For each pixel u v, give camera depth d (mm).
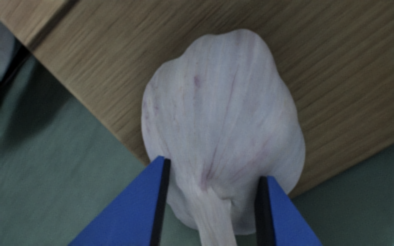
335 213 163
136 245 84
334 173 168
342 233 156
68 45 137
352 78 139
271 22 128
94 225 86
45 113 589
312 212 171
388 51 132
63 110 530
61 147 455
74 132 450
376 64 135
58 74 144
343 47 132
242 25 129
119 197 93
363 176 163
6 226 447
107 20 130
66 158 424
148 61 139
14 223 433
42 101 645
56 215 363
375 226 148
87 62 140
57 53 139
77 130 447
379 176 158
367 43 131
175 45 135
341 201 164
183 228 226
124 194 94
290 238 92
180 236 225
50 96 624
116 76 143
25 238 387
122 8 128
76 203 346
